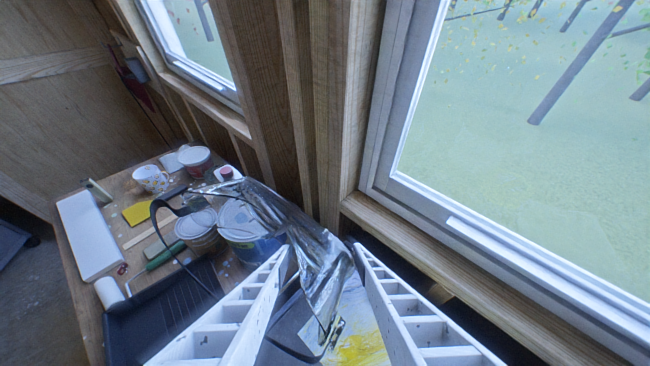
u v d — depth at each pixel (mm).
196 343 62
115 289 571
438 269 404
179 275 601
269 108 580
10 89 1060
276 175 738
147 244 691
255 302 76
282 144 685
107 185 863
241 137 727
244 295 88
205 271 605
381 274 105
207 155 859
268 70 523
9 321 1208
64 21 1078
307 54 361
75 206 765
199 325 64
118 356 481
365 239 817
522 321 348
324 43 298
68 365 1084
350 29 263
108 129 1400
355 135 404
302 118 431
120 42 1121
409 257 440
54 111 1197
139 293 550
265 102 562
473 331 667
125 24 974
